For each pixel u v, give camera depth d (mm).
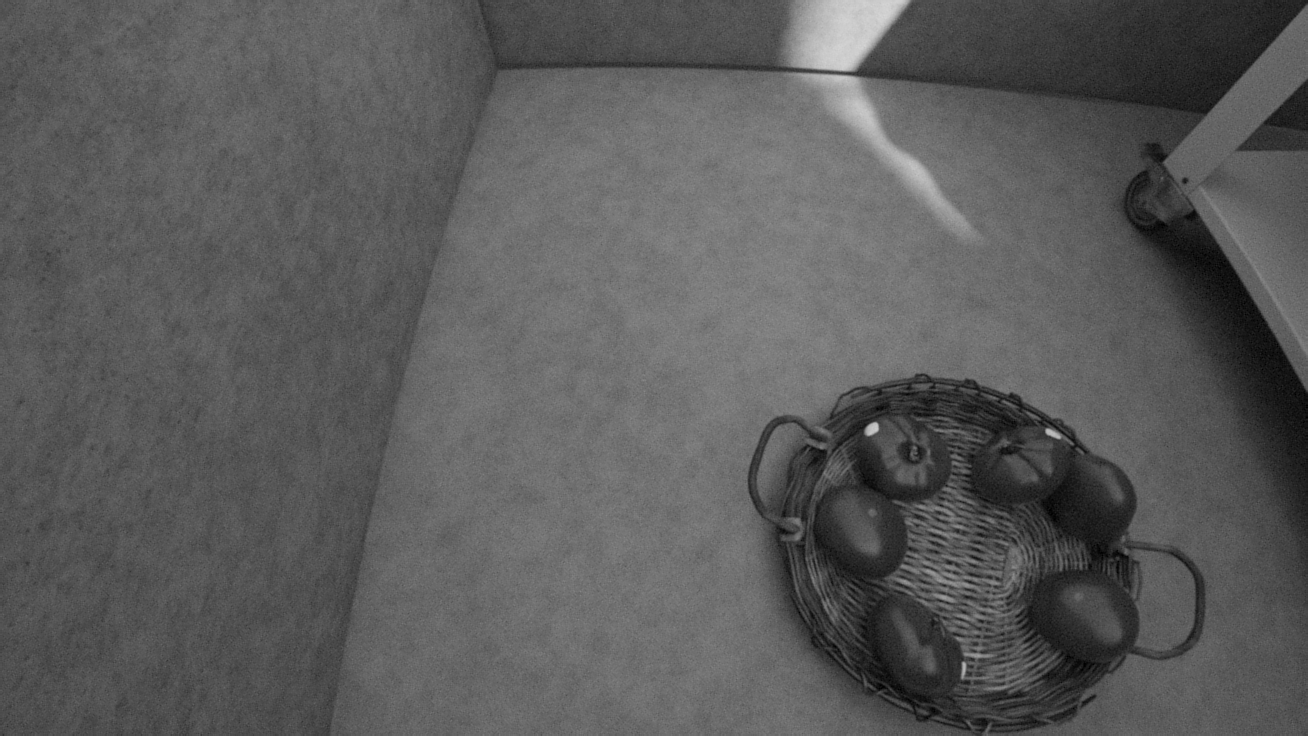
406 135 689
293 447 503
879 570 551
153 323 342
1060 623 519
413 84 693
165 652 345
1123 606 498
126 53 298
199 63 357
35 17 238
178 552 364
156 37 318
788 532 603
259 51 417
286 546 490
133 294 325
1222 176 683
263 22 416
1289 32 513
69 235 276
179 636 359
